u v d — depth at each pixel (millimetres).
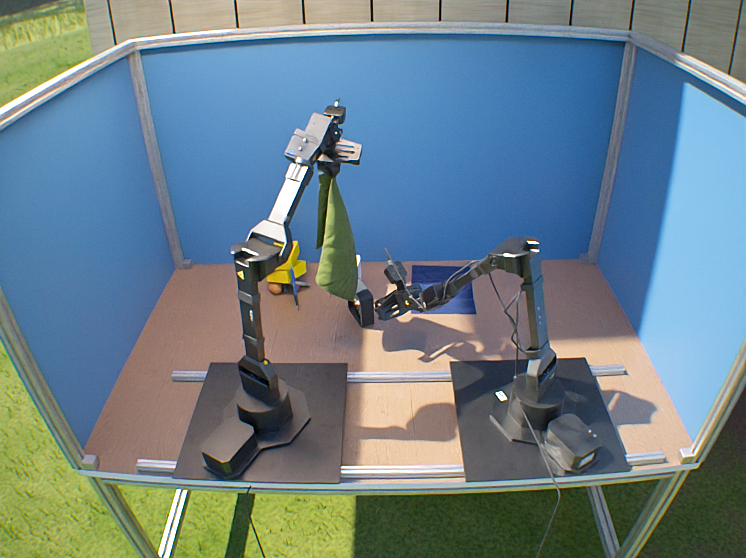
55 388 1113
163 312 1675
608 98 1556
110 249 1401
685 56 1159
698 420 1172
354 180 1723
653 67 1351
